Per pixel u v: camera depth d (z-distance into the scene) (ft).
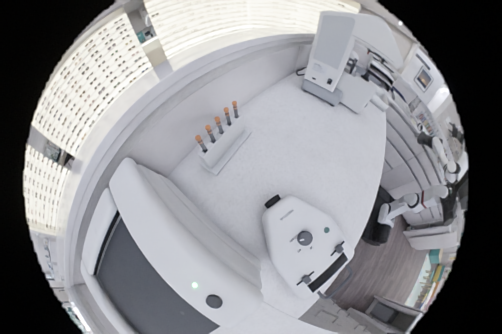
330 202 0.915
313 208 0.736
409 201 1.611
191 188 1.010
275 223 0.720
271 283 0.761
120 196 0.447
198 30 3.756
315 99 1.276
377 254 2.917
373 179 0.941
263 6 3.297
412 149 1.615
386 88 1.605
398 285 1.973
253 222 0.909
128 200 0.439
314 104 1.246
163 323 0.320
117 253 0.443
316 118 1.175
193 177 1.038
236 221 0.917
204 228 0.630
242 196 0.971
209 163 0.936
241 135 1.106
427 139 0.803
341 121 1.163
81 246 0.396
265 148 1.084
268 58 0.947
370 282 2.573
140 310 0.333
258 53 0.818
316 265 0.622
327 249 0.646
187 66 0.500
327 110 1.216
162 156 0.879
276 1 2.562
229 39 0.619
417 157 1.592
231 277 0.362
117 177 0.480
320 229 0.689
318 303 1.422
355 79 0.840
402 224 3.045
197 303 0.311
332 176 0.978
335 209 0.895
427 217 1.580
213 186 1.006
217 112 1.054
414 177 1.903
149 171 0.677
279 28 0.833
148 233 0.394
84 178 0.343
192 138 1.033
